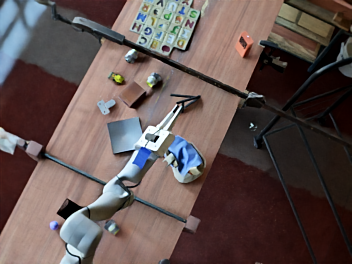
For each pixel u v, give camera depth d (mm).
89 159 2212
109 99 2290
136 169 1743
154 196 2194
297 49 3378
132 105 2287
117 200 1653
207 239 3221
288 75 3563
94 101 2282
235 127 3430
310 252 3041
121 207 1666
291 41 3389
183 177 2154
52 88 3394
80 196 2167
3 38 3458
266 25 2454
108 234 2136
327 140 3462
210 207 3276
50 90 3389
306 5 2925
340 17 2856
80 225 1419
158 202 2189
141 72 2336
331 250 3267
